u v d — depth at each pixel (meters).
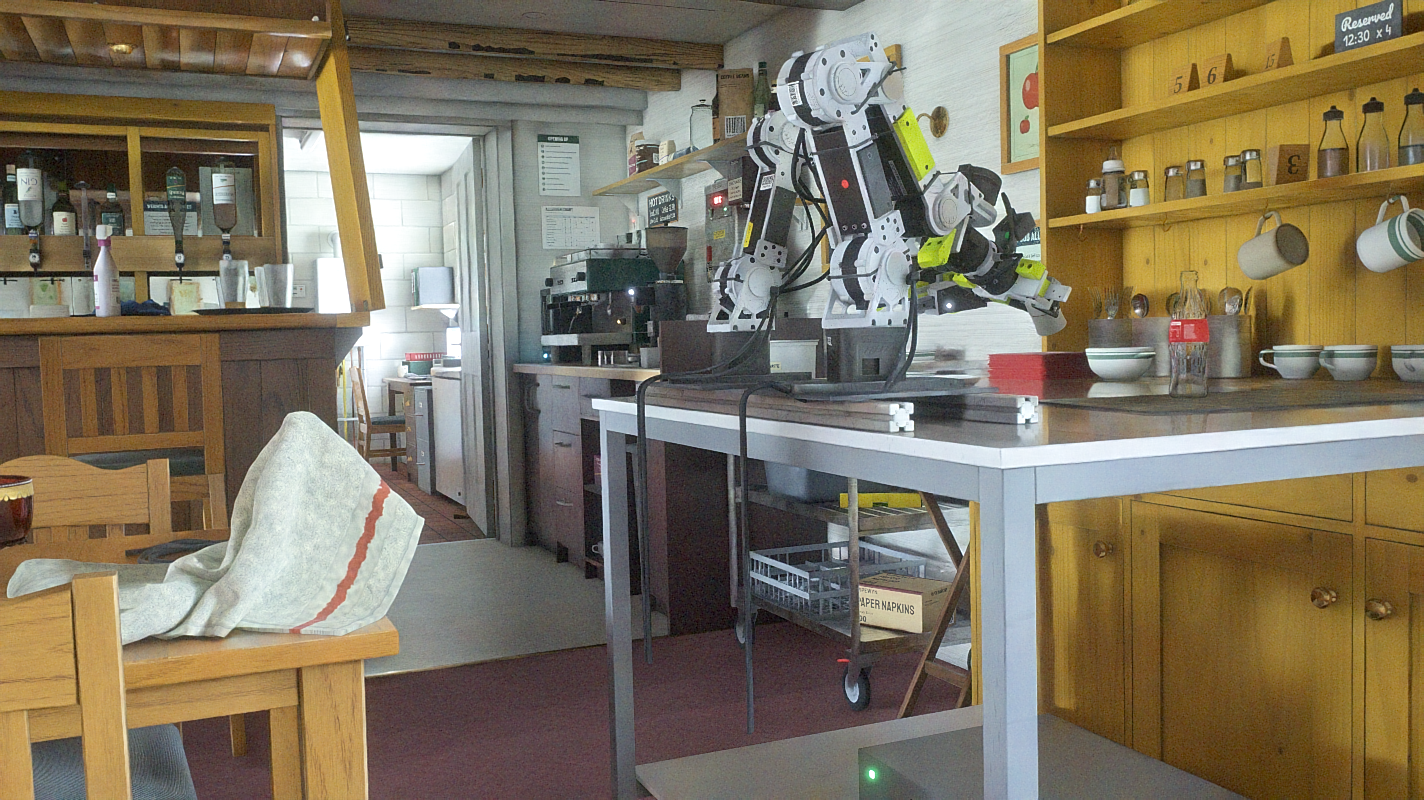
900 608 3.300
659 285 5.043
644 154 5.430
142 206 4.936
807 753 2.238
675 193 5.402
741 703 3.300
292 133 8.113
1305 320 2.409
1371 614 1.778
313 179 9.898
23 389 3.337
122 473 1.868
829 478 3.571
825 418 1.378
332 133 3.804
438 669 3.724
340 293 9.744
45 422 2.803
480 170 6.064
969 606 3.540
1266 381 2.227
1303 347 2.269
